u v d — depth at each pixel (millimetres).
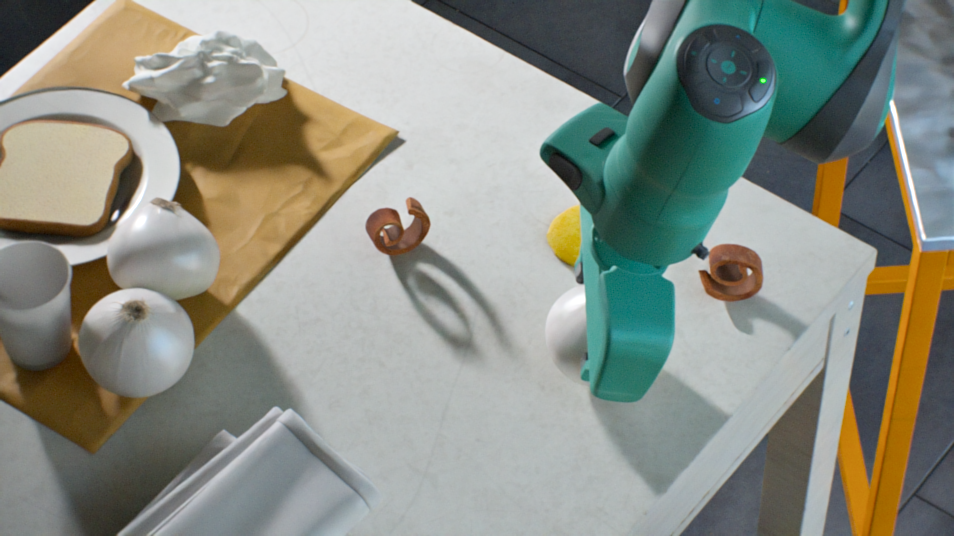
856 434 2700
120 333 1989
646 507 1973
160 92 2219
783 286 2111
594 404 2035
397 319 2090
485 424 2023
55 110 2216
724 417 2027
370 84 2257
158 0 2324
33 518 1968
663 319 1888
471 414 2029
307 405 2035
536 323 2087
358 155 2203
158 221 2050
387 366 2059
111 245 2058
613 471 1994
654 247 1858
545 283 2114
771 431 2301
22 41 3354
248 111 2237
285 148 2209
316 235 2147
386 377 2052
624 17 3380
